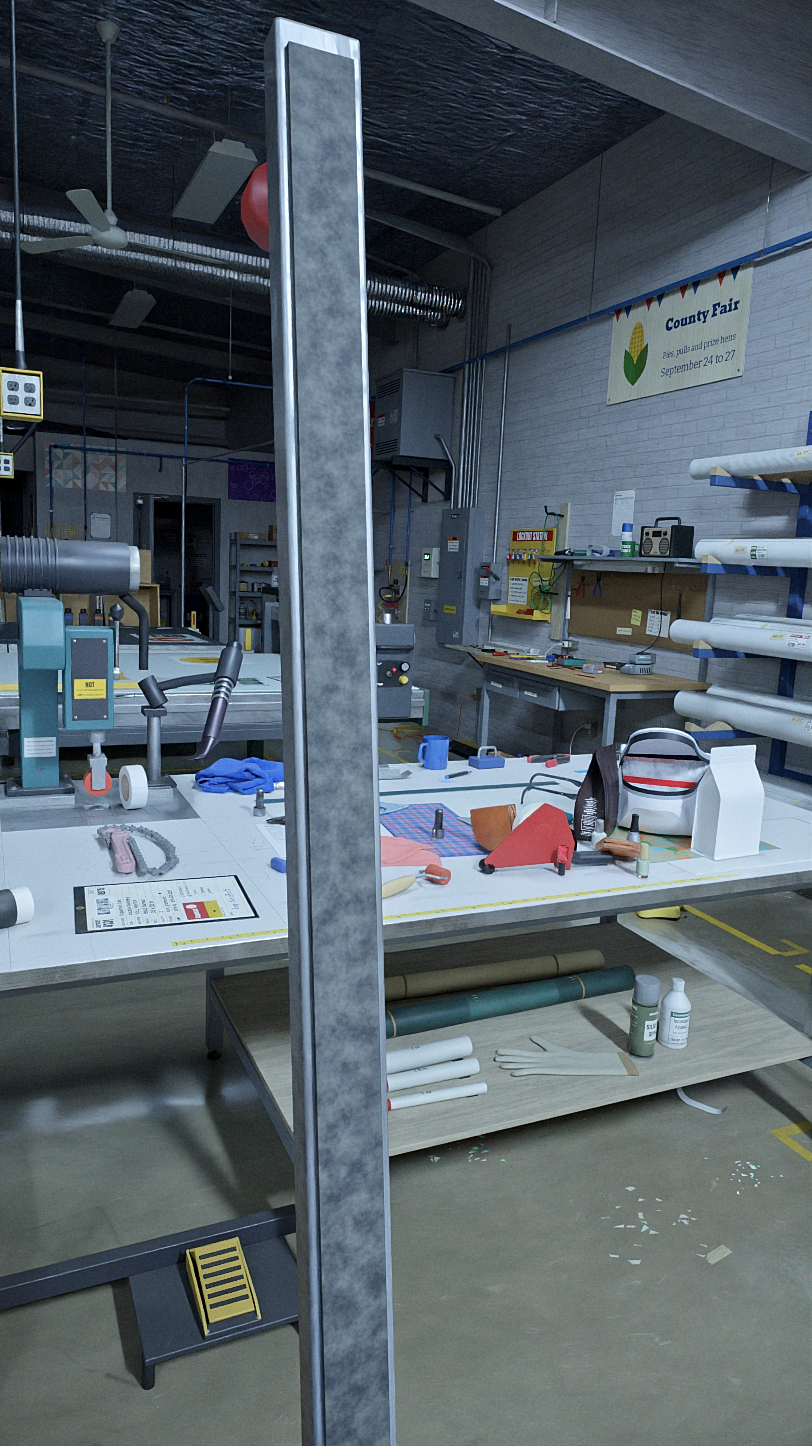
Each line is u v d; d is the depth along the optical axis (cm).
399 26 487.2
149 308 901.5
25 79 582.7
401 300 749.0
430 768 287.3
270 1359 174.9
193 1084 264.2
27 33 530.4
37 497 1074.3
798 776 467.7
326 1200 32.3
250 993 264.2
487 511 749.2
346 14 481.6
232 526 1171.3
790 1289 198.2
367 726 32.9
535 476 683.1
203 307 1053.8
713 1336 184.9
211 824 218.3
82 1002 308.9
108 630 218.0
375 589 967.3
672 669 553.0
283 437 32.2
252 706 391.4
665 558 511.0
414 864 195.4
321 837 32.2
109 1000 311.1
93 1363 172.2
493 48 498.0
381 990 33.4
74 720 218.1
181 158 672.9
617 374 590.3
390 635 408.0
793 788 447.2
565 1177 231.3
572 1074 228.5
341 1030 32.5
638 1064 235.7
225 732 376.5
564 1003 267.0
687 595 535.8
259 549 1190.4
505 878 190.0
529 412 688.0
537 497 681.4
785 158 442.2
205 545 1554.9
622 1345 181.8
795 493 451.7
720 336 507.9
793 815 252.2
